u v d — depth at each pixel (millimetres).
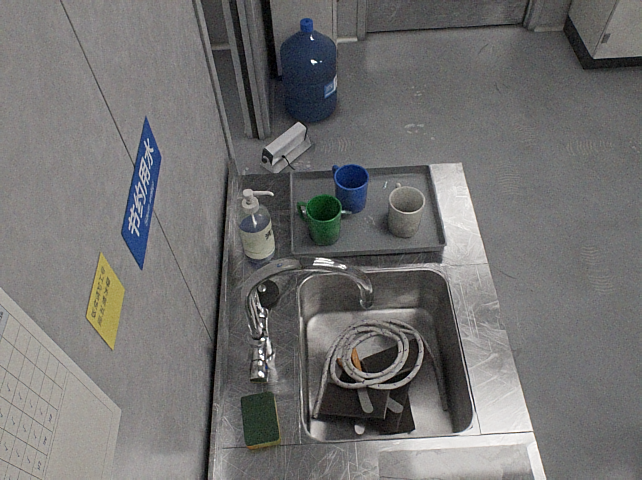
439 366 1294
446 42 3138
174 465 785
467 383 1088
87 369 517
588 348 2028
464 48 3100
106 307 568
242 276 1249
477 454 1005
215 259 1175
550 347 2035
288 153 2654
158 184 783
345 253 1259
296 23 2704
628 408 1895
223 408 1059
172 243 840
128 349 628
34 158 441
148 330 703
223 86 2973
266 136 2724
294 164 2618
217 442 985
